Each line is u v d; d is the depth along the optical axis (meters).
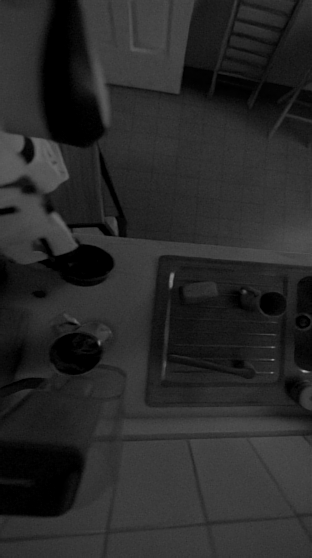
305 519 0.285
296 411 0.512
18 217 0.179
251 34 1.182
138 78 1.397
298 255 0.542
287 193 1.572
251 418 0.487
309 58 1.356
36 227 0.185
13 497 0.209
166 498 0.302
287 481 0.341
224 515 0.284
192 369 0.490
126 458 0.367
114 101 1.448
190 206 1.466
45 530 0.255
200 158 1.501
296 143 1.613
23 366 0.441
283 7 1.074
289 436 0.450
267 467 0.366
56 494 0.214
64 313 0.421
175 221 1.444
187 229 1.451
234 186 1.520
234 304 0.514
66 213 0.559
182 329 0.494
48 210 0.221
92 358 0.418
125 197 1.411
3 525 0.258
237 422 0.469
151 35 1.158
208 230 1.471
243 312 0.516
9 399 0.433
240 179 1.530
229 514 0.286
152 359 0.472
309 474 0.357
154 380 0.471
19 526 0.257
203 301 0.473
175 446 0.402
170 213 1.444
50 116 0.169
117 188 1.408
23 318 0.429
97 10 1.060
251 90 1.589
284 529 0.271
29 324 0.448
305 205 1.585
